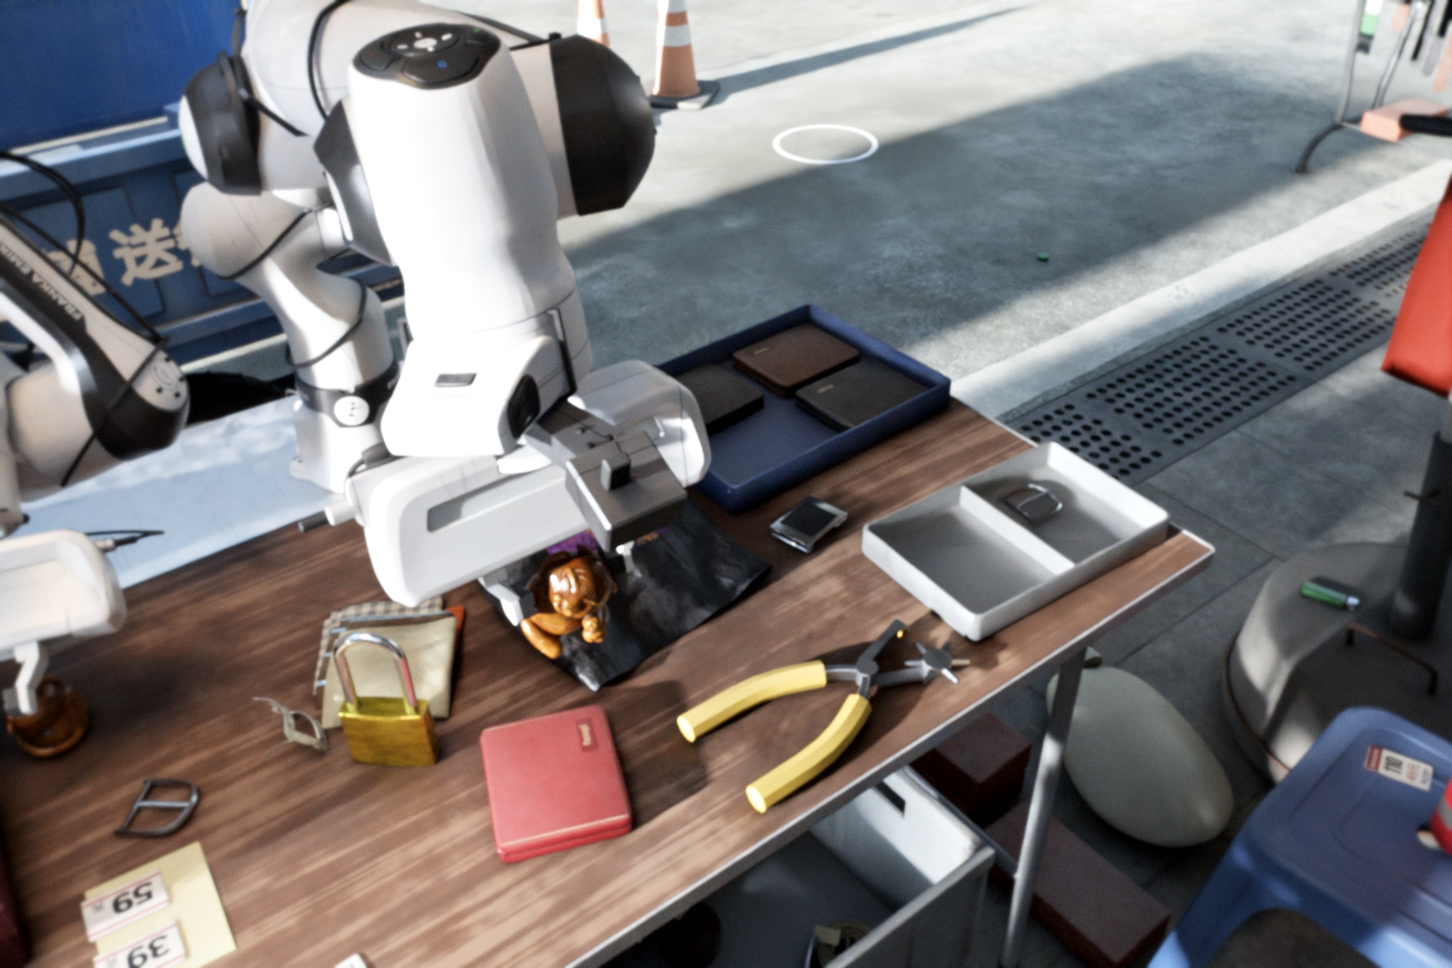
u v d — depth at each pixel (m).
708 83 4.316
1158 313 2.918
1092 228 3.319
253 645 1.000
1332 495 2.320
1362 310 2.918
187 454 1.510
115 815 0.860
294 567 1.081
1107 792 1.678
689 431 0.693
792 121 4.046
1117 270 3.109
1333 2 5.133
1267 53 4.571
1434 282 1.549
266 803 0.866
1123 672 1.873
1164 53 4.589
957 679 0.938
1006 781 1.693
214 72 0.917
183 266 1.699
